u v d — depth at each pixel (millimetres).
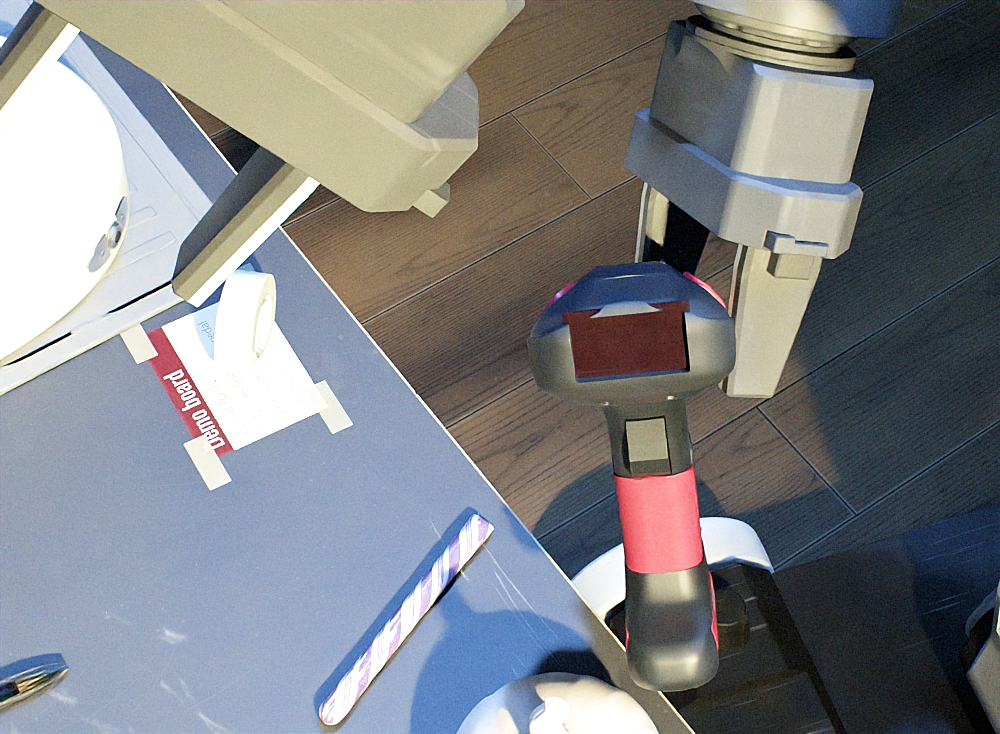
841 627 1608
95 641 892
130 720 870
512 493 1867
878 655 1594
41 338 985
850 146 673
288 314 1005
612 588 1613
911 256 2056
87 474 944
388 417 970
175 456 952
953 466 1904
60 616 899
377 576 918
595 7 2254
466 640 900
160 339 992
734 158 664
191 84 404
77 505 934
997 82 2209
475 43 401
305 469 951
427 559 924
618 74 2193
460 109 436
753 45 663
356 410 972
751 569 1602
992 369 1974
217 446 956
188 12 393
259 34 397
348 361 989
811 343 1984
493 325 1983
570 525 1849
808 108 660
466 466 955
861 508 1872
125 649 890
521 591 916
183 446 956
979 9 2278
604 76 2190
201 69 402
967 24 2262
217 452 954
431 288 2007
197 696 878
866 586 1631
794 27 647
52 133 1008
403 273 2017
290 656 892
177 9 392
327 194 2075
